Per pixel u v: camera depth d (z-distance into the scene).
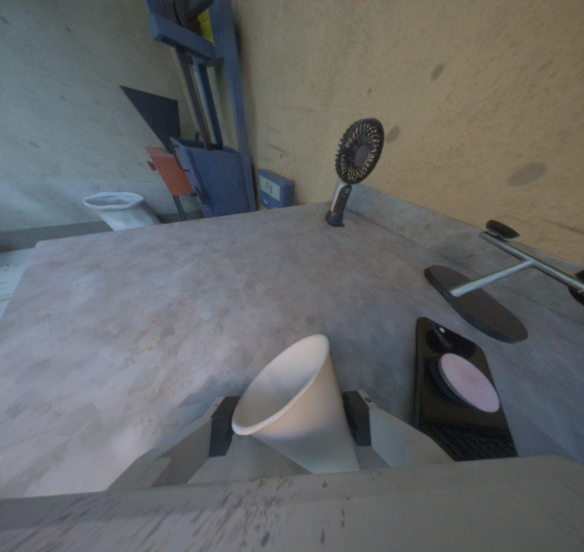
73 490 0.062
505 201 0.227
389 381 0.113
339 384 0.105
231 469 0.072
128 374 0.090
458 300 0.184
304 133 0.443
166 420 0.080
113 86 0.864
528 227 0.222
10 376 0.081
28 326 0.099
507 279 0.241
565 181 0.187
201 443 0.058
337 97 0.337
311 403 0.053
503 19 0.173
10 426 0.070
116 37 0.784
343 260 0.222
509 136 0.202
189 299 0.133
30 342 0.093
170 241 0.185
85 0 0.691
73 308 0.111
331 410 0.060
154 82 0.939
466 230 0.252
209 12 0.423
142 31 0.815
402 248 0.288
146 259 0.158
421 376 0.113
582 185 0.180
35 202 0.949
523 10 0.164
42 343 0.094
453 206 0.272
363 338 0.135
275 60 0.411
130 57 0.841
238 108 0.536
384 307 0.167
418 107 0.252
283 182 0.482
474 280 0.175
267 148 0.606
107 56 0.800
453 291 0.190
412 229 0.312
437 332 0.146
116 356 0.095
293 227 0.272
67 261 0.139
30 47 0.683
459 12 0.191
